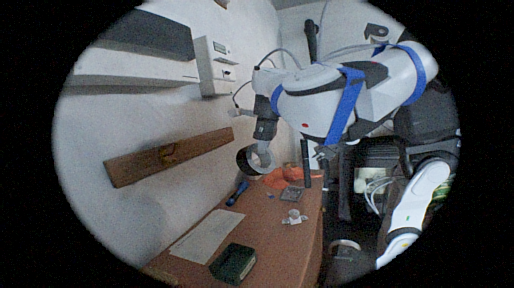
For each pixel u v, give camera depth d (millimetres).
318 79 186
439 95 341
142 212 378
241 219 521
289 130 1759
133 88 382
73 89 265
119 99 351
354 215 1293
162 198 433
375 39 419
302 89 198
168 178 461
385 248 560
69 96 259
